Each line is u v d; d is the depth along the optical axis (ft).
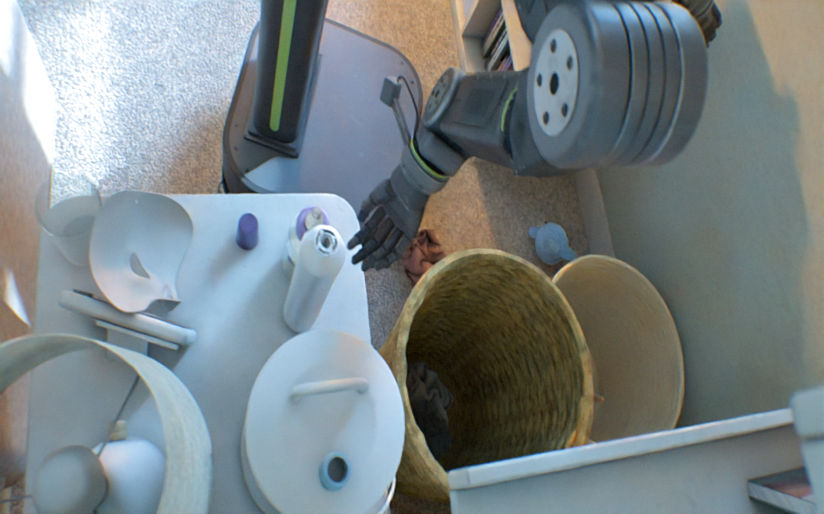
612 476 1.640
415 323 4.188
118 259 2.460
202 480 1.752
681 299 4.811
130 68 4.941
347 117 4.513
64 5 4.922
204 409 2.576
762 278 4.092
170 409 1.529
